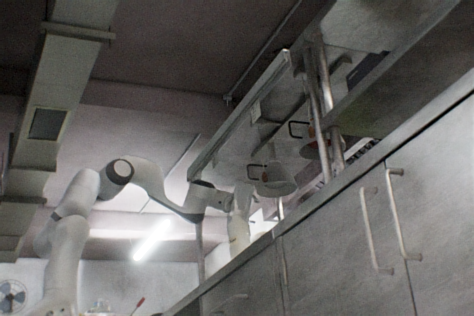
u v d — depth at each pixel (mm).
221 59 4756
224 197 2740
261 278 1918
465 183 1195
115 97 4823
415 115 1331
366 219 1392
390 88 1885
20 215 5966
